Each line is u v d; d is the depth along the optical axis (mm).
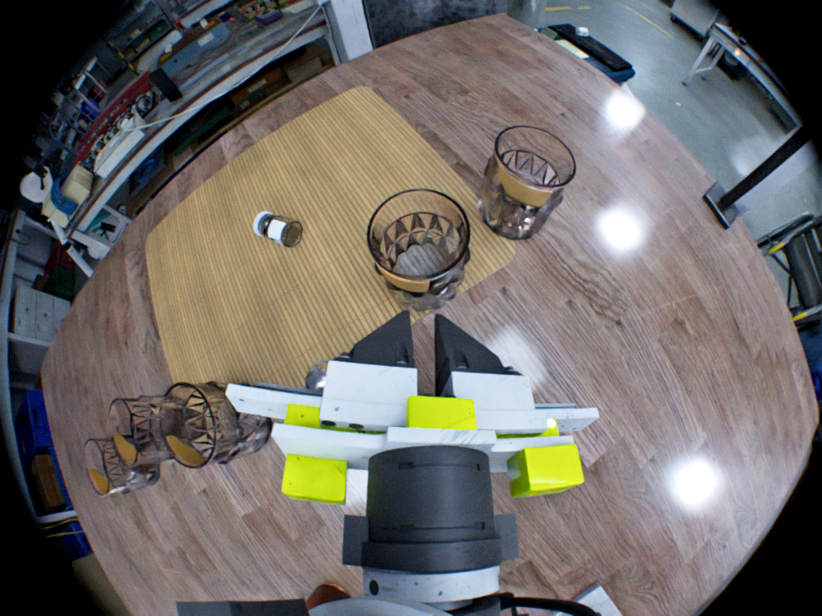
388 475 113
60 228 953
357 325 286
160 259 328
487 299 286
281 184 329
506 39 377
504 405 143
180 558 245
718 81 1514
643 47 1600
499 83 348
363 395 135
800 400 211
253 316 296
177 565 242
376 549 93
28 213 1284
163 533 253
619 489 236
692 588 183
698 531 206
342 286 295
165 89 608
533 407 145
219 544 250
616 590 206
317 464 132
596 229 292
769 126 1375
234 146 361
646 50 1588
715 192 279
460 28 391
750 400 231
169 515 259
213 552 247
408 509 101
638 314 270
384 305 288
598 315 274
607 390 259
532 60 359
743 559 175
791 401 215
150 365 301
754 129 1361
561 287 282
